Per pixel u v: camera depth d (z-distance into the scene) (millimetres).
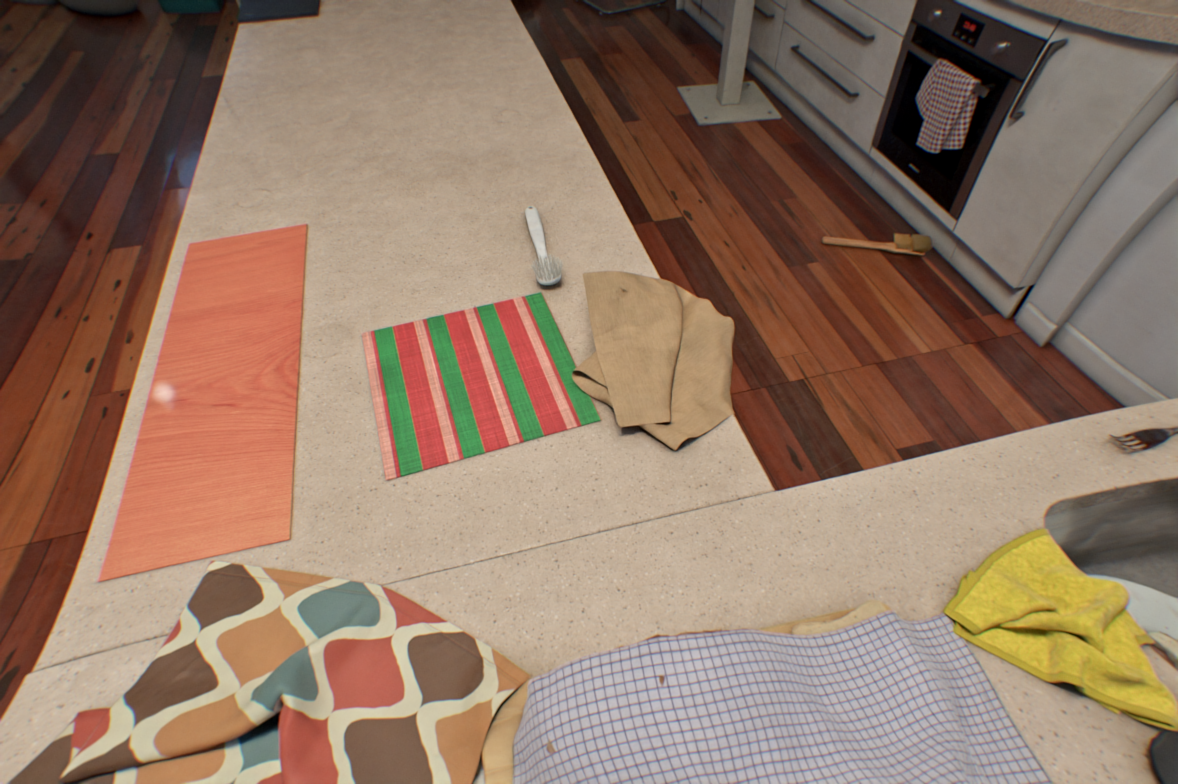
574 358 976
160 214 2928
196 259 1159
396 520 795
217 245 1187
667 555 756
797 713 563
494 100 1567
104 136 3435
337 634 678
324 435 886
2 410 2147
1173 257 1891
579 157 1376
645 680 539
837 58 2916
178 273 1137
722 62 3399
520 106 1542
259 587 737
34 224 2876
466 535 779
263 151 1426
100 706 659
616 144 3260
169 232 2829
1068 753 616
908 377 2165
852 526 777
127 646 697
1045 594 710
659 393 888
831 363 2215
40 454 2021
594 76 3811
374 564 756
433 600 726
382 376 955
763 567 744
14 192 3042
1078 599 699
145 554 767
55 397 2182
